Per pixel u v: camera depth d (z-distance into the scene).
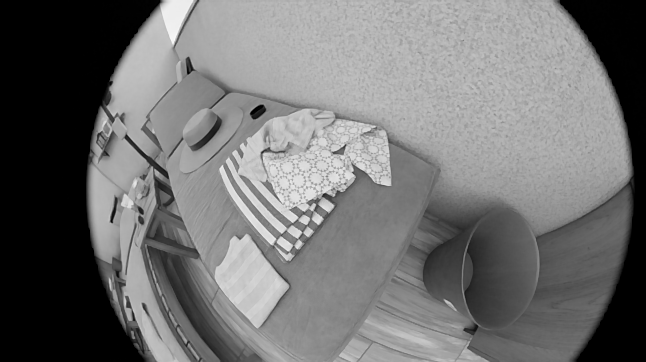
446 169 0.469
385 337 0.502
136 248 0.231
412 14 0.173
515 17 0.066
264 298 0.261
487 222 0.430
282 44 0.348
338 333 0.247
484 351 0.281
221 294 0.536
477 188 0.444
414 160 0.421
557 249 0.245
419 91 0.319
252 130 0.483
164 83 0.676
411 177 0.397
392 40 0.242
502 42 0.124
